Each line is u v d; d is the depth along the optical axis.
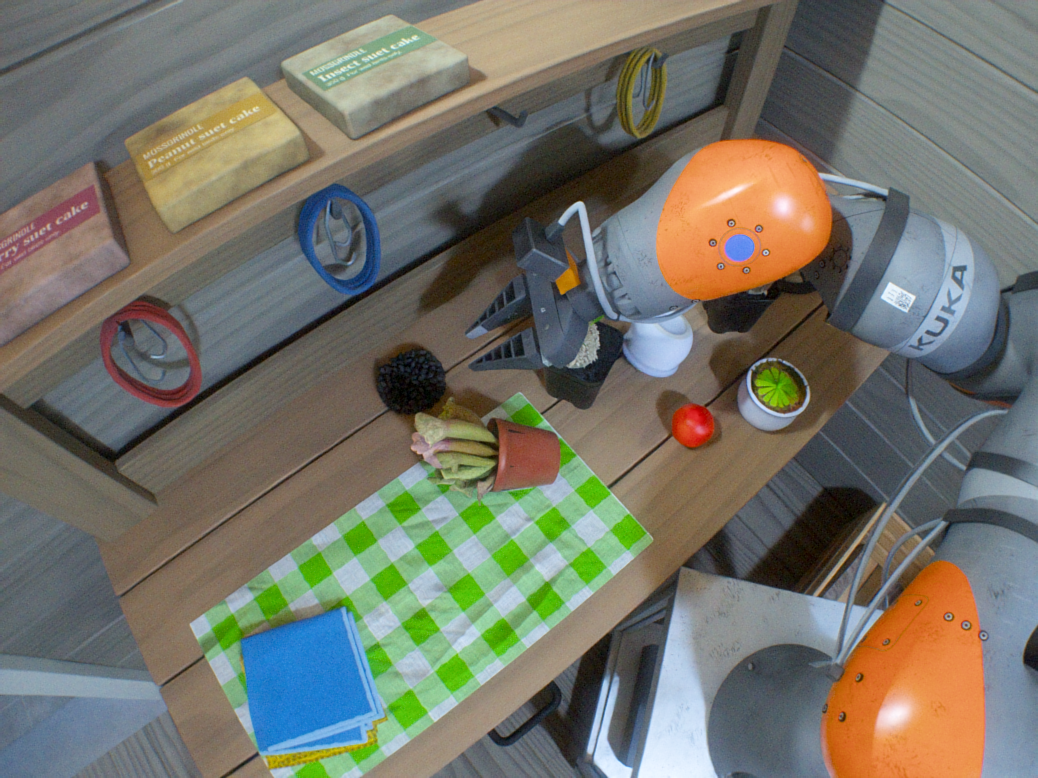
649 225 0.453
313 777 0.546
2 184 0.364
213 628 0.620
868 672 0.376
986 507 0.409
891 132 0.862
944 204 0.854
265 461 0.725
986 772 0.293
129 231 0.361
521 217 0.812
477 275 0.844
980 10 0.620
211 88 0.440
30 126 0.351
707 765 0.664
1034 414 0.406
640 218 0.460
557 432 0.748
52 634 0.808
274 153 0.364
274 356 0.697
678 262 0.448
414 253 0.795
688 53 0.844
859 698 0.367
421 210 0.740
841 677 0.404
